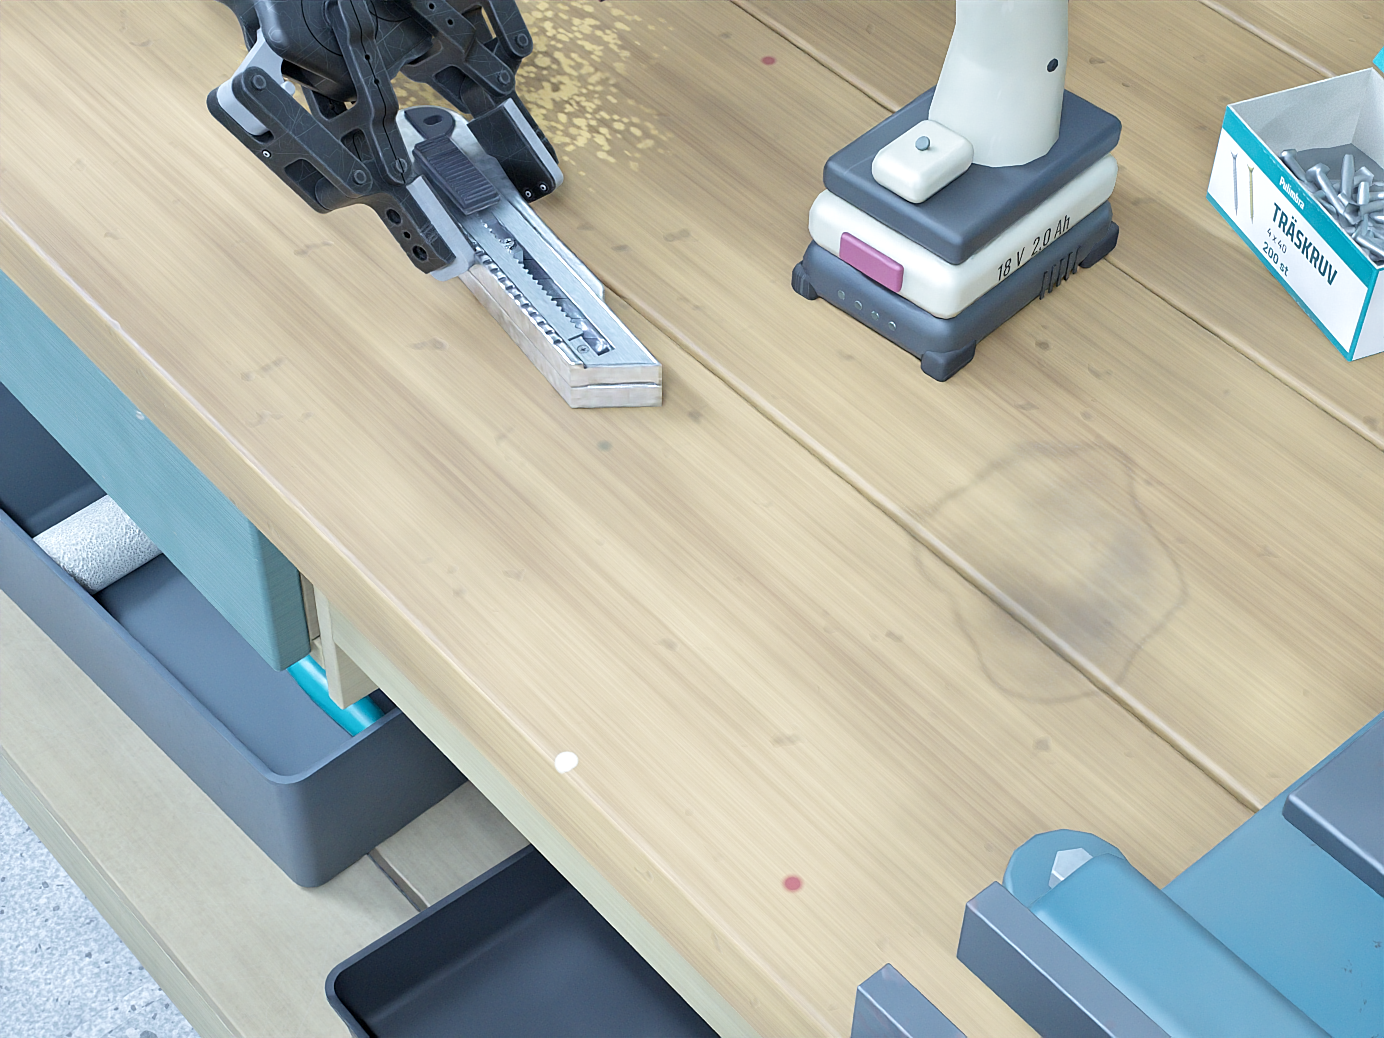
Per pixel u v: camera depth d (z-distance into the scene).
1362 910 0.605
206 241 0.897
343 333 0.864
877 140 0.850
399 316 0.871
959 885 0.708
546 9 1.002
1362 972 0.592
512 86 0.887
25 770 1.546
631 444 0.829
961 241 0.817
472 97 0.890
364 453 0.824
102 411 0.962
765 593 0.784
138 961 1.699
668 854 0.713
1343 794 0.617
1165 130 0.955
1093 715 0.753
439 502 0.809
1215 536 0.806
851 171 0.838
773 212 0.915
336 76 0.840
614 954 1.460
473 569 0.789
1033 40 0.809
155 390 0.861
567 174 0.928
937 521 0.808
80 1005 1.674
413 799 1.504
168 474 0.934
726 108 0.959
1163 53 0.990
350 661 0.958
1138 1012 0.544
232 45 0.980
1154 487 0.821
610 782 0.731
